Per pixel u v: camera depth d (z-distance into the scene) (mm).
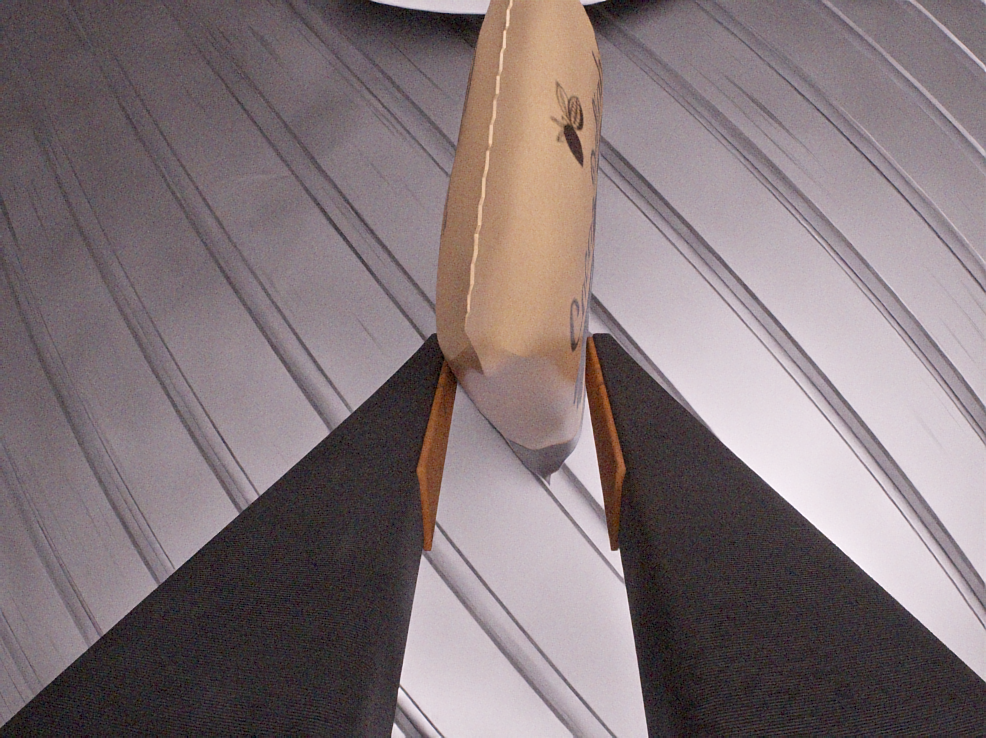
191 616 70
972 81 280
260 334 273
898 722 54
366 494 94
